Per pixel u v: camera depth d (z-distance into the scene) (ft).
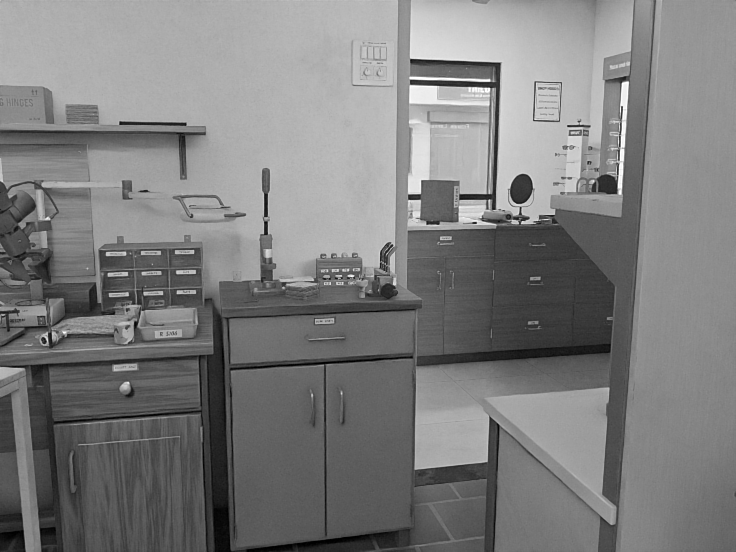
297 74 7.520
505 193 24.330
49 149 7.014
